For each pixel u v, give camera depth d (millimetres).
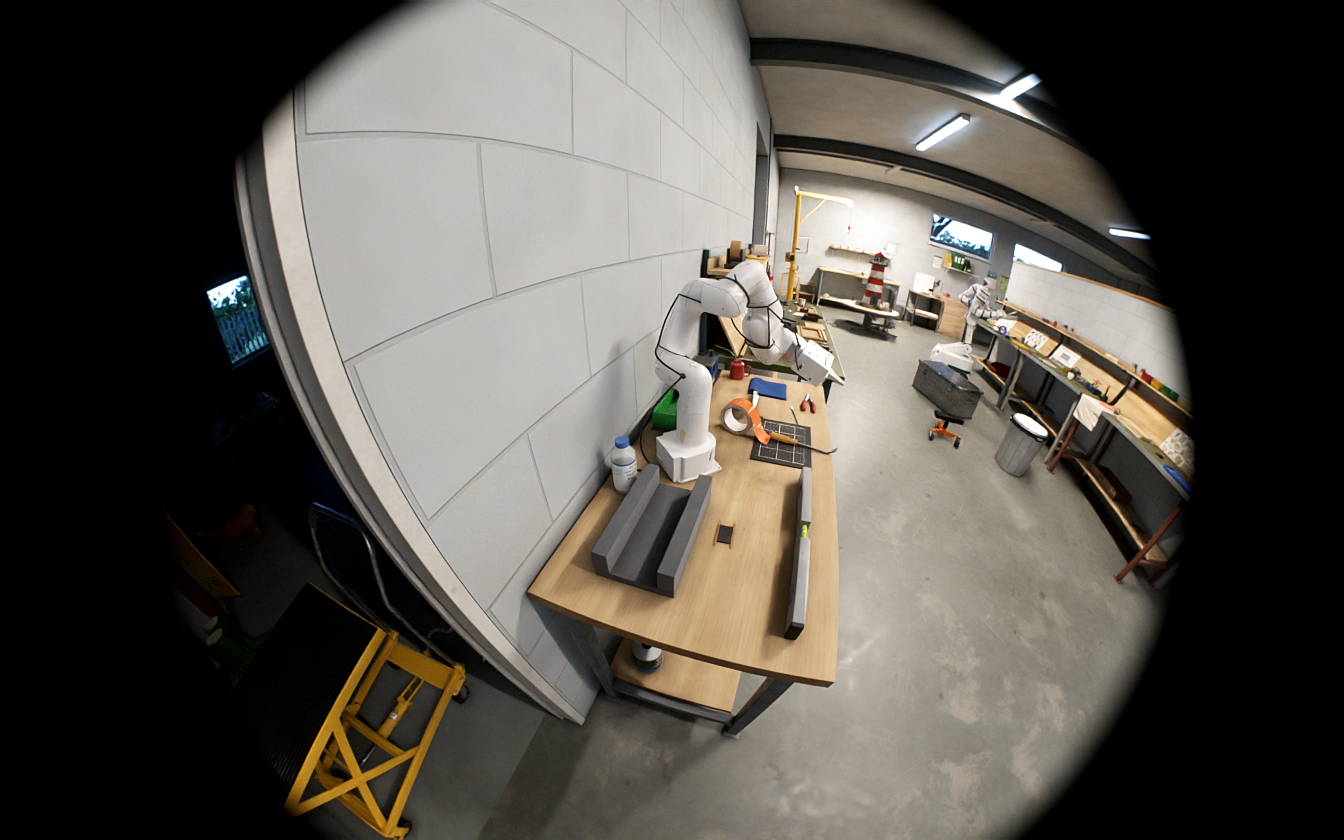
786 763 876
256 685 395
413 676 1057
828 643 507
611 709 1070
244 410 1532
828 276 7060
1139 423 1219
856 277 6822
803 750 908
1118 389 1499
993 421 2898
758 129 2404
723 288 681
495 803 715
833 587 601
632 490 728
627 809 761
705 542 706
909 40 897
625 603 588
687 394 763
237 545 1358
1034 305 2869
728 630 543
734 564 659
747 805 763
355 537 1643
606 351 756
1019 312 3239
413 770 661
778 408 1182
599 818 727
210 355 1464
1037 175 1870
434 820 600
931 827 538
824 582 612
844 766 829
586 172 500
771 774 849
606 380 786
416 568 408
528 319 488
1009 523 1700
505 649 560
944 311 5855
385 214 222
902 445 2485
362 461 274
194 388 1348
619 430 916
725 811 752
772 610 571
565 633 802
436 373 351
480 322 398
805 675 465
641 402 1031
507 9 186
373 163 182
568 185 470
